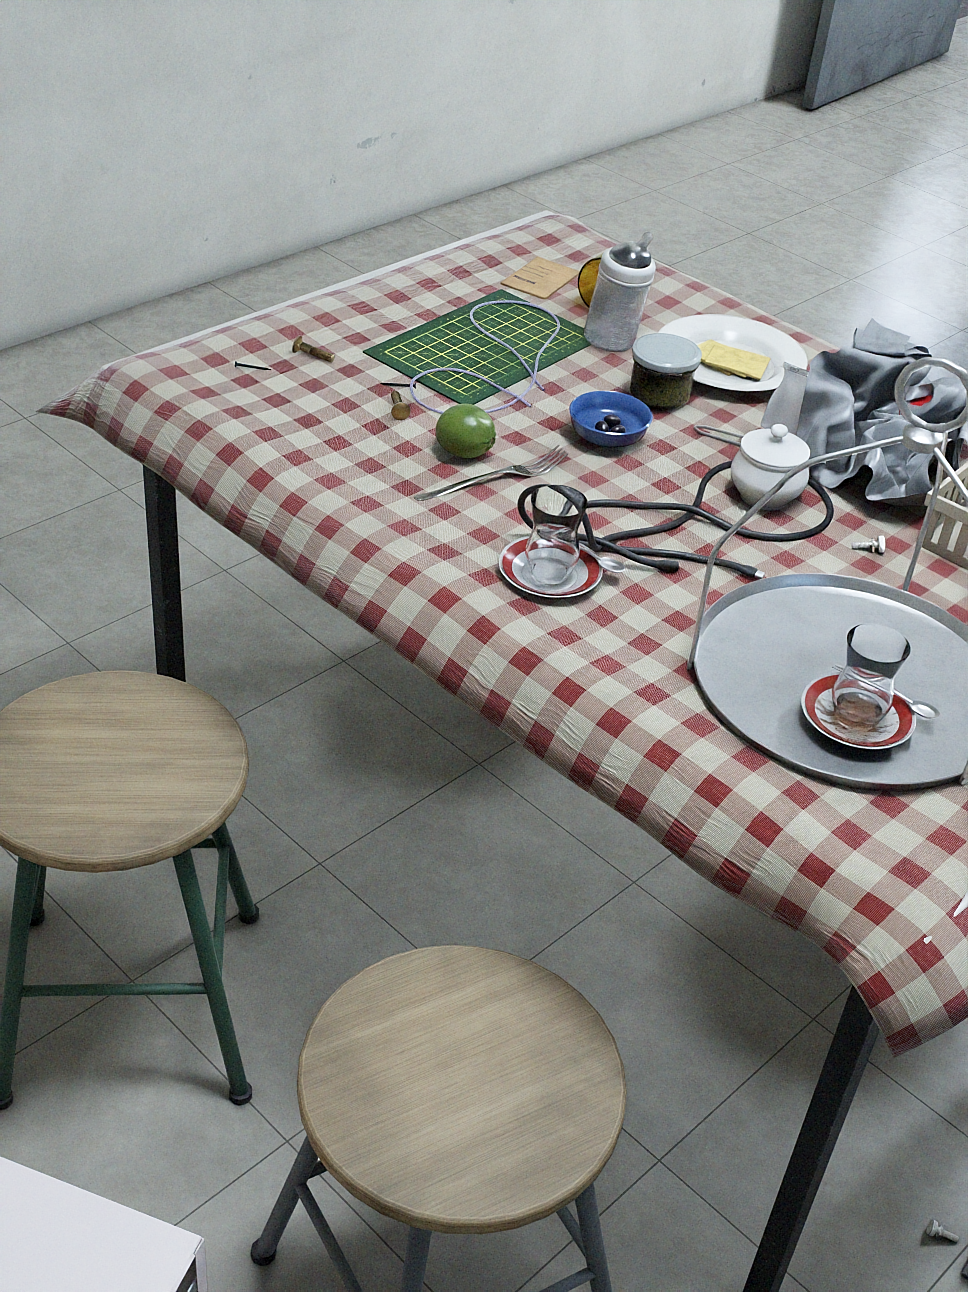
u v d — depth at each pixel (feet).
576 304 7.061
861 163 15.116
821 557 5.672
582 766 4.905
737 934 7.450
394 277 7.079
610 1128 4.860
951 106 16.551
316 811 7.861
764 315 7.058
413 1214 4.590
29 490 9.821
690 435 6.259
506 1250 6.109
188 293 12.002
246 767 5.978
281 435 5.994
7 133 10.313
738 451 5.858
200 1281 4.342
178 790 5.842
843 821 4.600
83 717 6.108
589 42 13.931
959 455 6.089
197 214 11.772
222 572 9.323
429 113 12.965
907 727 4.882
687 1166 6.459
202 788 5.860
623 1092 4.968
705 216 13.866
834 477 6.071
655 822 4.743
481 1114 4.863
